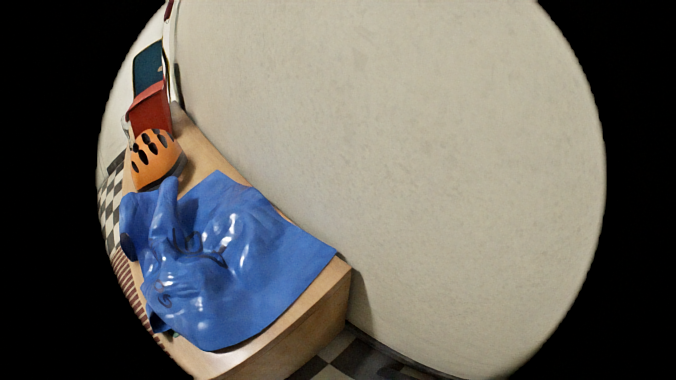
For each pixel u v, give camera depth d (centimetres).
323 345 48.5
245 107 28.6
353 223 24.6
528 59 6.8
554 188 8.7
